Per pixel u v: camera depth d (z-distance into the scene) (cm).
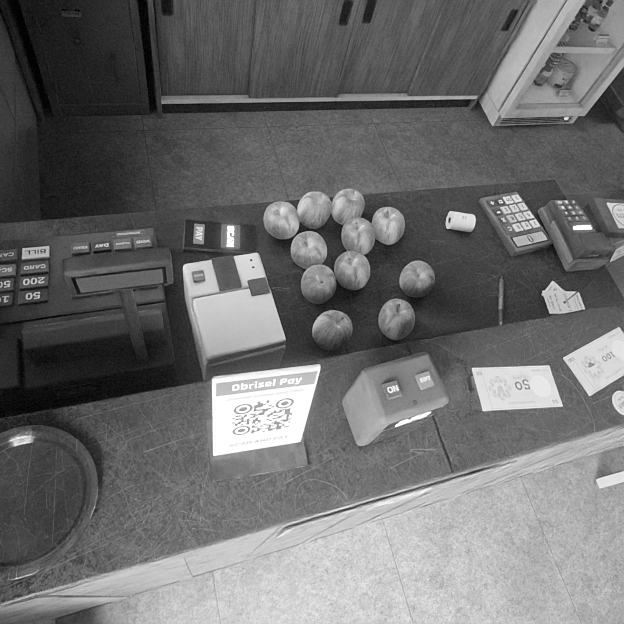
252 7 205.0
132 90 222.0
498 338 76.8
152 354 81.1
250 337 80.7
